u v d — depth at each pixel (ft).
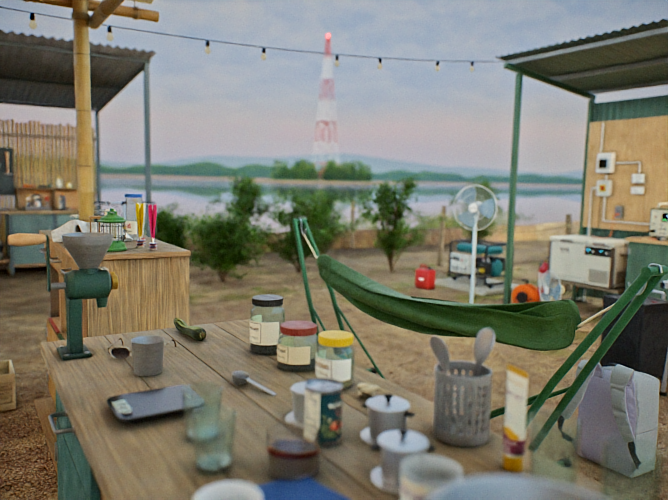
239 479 3.039
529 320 8.417
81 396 4.143
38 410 11.110
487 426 3.521
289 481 3.018
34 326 17.273
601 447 9.337
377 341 16.349
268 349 5.184
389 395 3.539
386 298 11.040
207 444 3.429
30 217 26.109
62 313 10.230
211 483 2.996
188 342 5.537
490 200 18.041
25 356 14.421
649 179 20.248
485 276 23.977
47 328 11.299
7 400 11.122
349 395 4.253
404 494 2.580
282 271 28.508
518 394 3.125
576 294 22.902
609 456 9.242
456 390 3.435
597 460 9.425
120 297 8.140
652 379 9.264
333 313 19.689
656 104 20.167
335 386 3.481
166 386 4.364
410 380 13.192
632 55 18.066
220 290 23.339
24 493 8.261
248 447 3.400
